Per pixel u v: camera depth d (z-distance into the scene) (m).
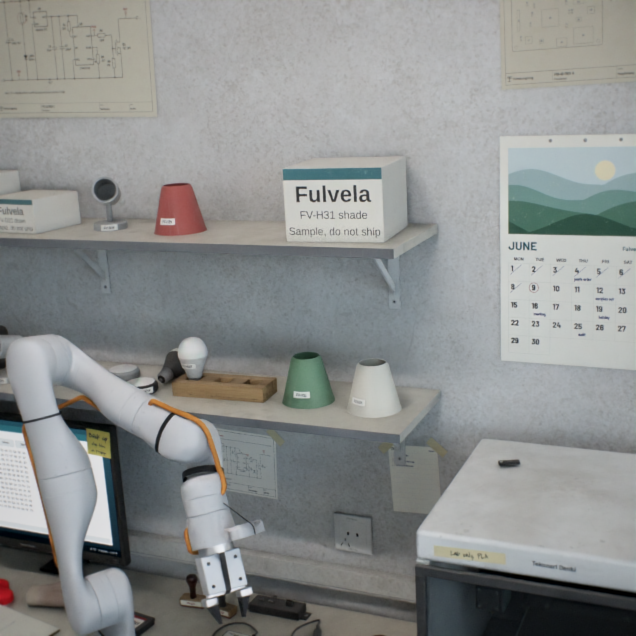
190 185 1.918
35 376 1.657
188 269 2.121
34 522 2.269
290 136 1.948
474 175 1.822
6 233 2.028
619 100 1.690
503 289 1.852
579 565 1.423
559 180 1.760
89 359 1.716
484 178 1.817
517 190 1.794
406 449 2.024
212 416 1.887
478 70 1.771
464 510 1.573
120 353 2.252
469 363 1.922
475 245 1.856
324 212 1.728
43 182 2.214
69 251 2.235
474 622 1.808
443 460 1.998
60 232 2.005
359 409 1.836
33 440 1.672
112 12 2.033
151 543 2.327
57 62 2.116
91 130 2.128
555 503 1.580
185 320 2.158
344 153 1.912
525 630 1.746
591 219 1.755
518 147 1.773
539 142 1.756
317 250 1.709
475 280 1.874
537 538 1.471
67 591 1.661
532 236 1.805
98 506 2.179
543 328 1.841
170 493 2.299
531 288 1.830
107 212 2.006
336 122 1.902
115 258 2.189
